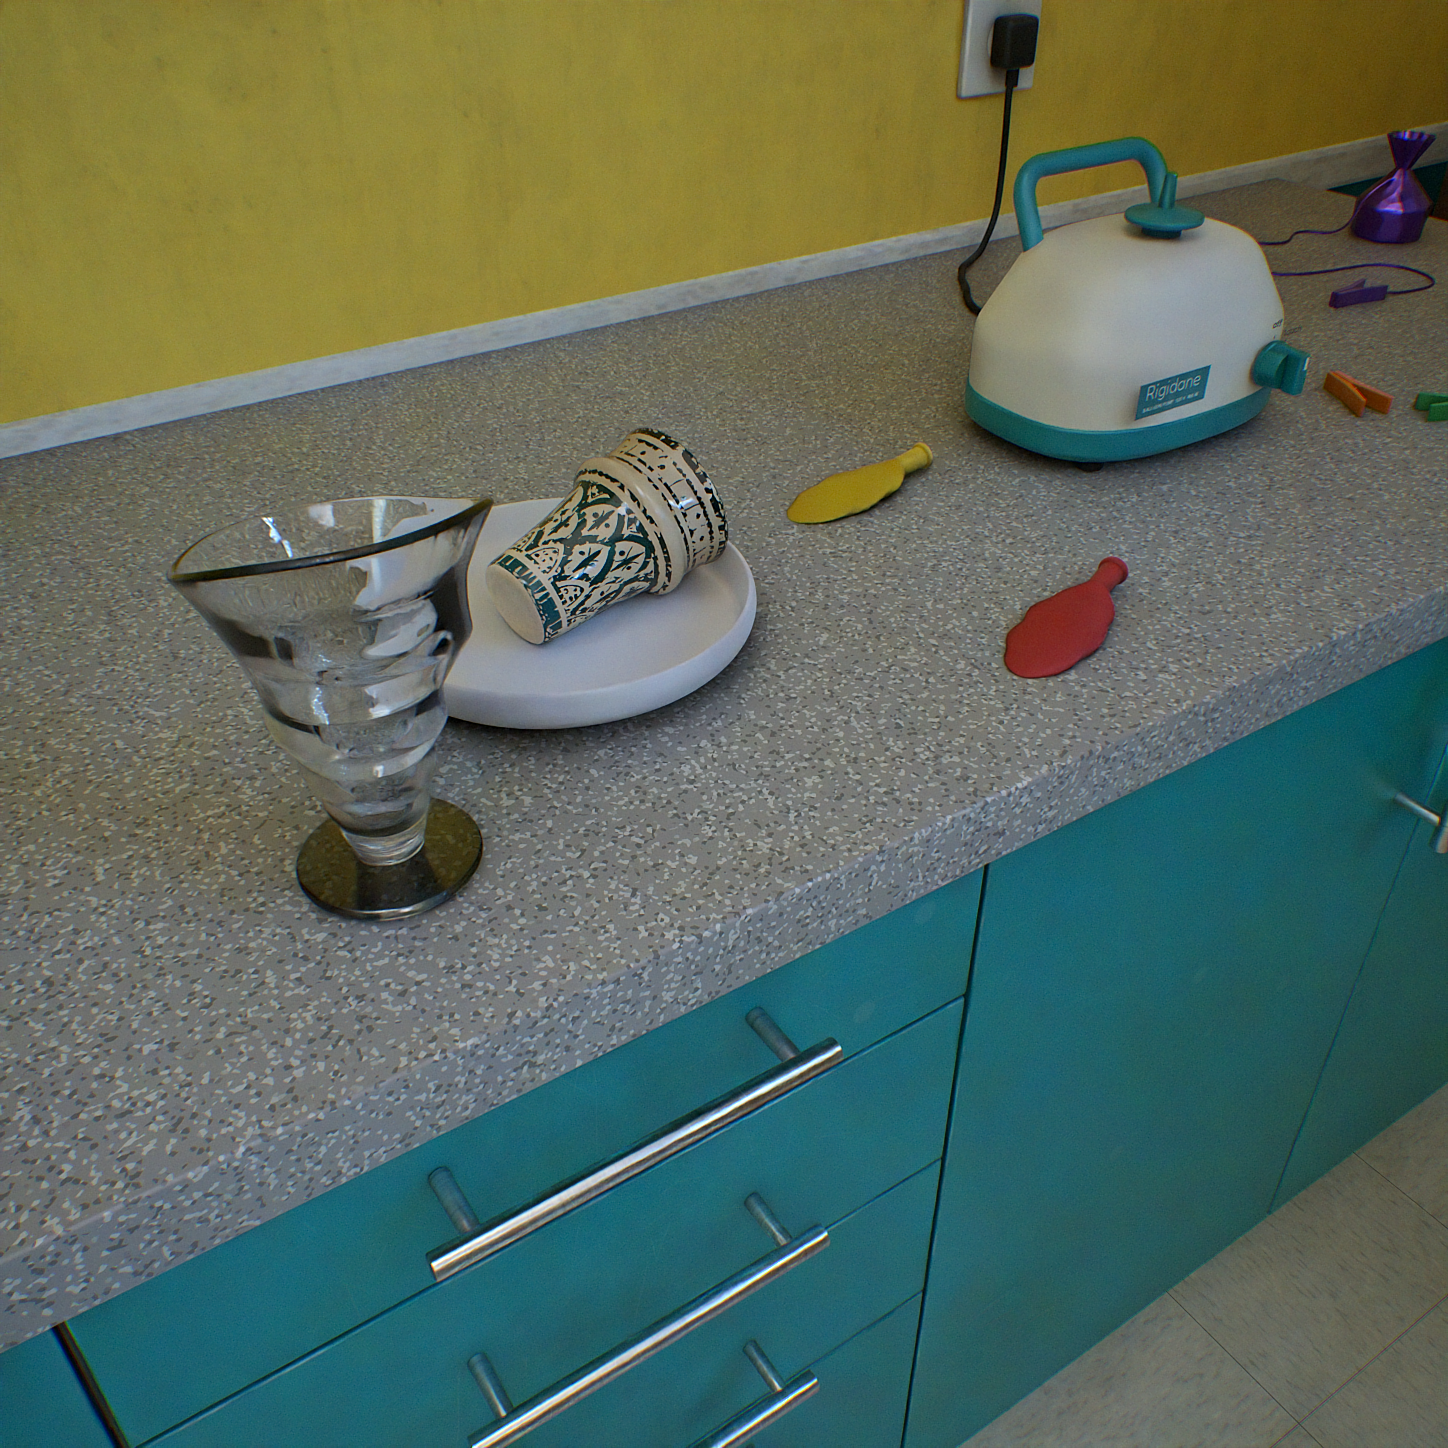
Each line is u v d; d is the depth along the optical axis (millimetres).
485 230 988
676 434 903
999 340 846
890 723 634
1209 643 691
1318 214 1328
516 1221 544
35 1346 488
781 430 908
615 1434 767
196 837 569
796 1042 672
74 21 788
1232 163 1402
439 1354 631
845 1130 743
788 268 1147
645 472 664
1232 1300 1376
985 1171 873
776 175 1103
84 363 881
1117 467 860
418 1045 477
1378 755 899
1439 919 1136
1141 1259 1136
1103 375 810
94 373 887
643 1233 679
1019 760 611
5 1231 417
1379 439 894
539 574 642
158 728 632
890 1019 712
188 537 786
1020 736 626
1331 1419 1278
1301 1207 1463
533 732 629
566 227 1023
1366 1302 1374
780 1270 687
